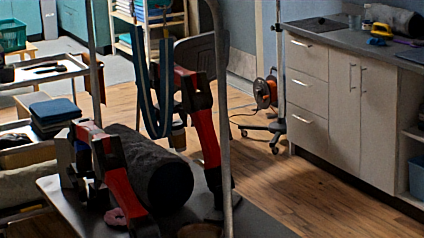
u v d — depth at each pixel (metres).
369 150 4.281
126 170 2.430
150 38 7.081
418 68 3.748
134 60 2.476
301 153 5.018
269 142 5.313
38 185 2.916
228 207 2.162
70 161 2.836
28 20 8.385
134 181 2.624
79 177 2.640
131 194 2.331
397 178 4.137
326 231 4.054
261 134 5.467
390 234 3.979
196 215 2.614
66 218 2.637
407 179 4.168
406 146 4.099
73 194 2.820
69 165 2.700
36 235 4.164
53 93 6.655
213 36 4.959
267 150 5.177
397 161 4.110
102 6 7.648
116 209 2.637
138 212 2.286
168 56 2.291
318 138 4.716
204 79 2.631
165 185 2.592
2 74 3.931
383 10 4.413
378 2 4.689
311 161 4.930
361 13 4.830
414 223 4.077
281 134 5.245
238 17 6.603
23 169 4.201
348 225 4.103
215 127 5.649
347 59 4.301
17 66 4.254
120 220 2.558
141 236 2.239
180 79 2.614
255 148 5.222
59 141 2.819
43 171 4.215
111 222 2.564
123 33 7.787
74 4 8.104
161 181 2.581
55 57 4.350
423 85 4.045
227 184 2.140
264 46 5.998
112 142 2.426
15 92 6.743
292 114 4.929
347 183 4.611
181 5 7.177
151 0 6.962
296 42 4.653
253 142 5.329
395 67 3.948
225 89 2.057
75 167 2.674
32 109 4.207
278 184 4.652
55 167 4.253
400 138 4.061
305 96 4.755
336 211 4.269
